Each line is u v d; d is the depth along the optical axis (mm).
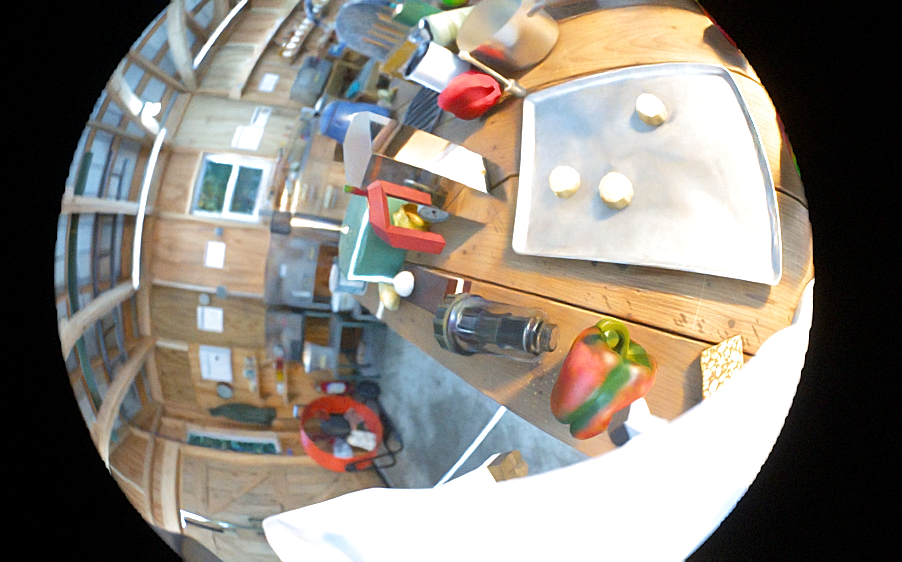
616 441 72
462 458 1359
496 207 335
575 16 222
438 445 1553
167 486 679
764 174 64
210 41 994
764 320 76
